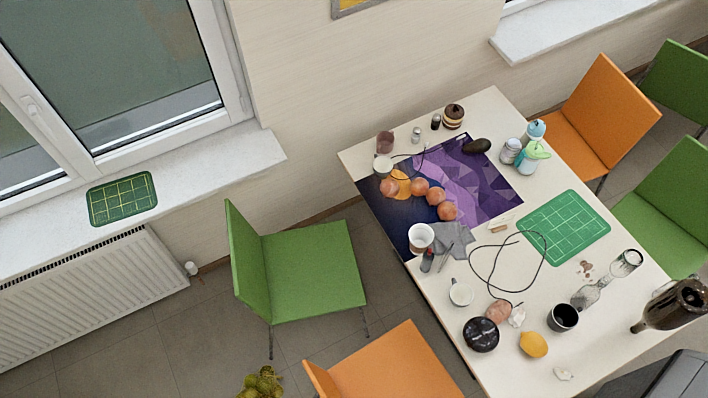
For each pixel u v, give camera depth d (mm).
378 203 1933
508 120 2127
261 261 2073
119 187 1804
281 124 1955
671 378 1651
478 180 1976
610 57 2880
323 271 2093
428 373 1875
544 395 1568
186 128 1810
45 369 2365
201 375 2336
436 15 1884
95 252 1870
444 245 1825
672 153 2031
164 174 1831
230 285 2559
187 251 2361
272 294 2046
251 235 2033
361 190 1964
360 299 2027
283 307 2017
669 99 2462
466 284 1680
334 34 1712
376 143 2032
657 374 1719
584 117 2366
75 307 2109
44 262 1666
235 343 2408
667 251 2105
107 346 2414
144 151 1794
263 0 1471
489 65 2334
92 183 1818
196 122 1824
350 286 2057
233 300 2518
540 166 2004
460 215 1898
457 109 2056
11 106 1437
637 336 1654
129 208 1758
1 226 1735
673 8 2770
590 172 2313
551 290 1741
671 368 1681
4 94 1399
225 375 2333
